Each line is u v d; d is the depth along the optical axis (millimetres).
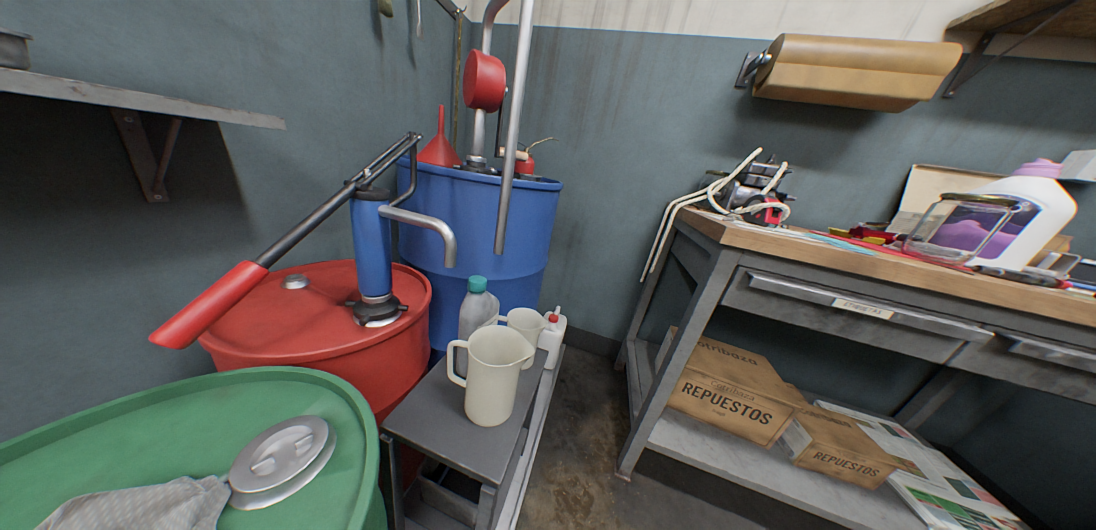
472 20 1043
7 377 343
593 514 726
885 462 695
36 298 349
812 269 505
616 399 1120
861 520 652
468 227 667
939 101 751
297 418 307
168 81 405
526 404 521
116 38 355
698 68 887
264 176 550
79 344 390
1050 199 525
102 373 416
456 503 532
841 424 793
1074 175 693
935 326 450
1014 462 878
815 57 693
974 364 477
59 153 339
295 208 621
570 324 1367
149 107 295
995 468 912
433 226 415
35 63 311
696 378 816
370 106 735
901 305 482
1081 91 672
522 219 712
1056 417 825
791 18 785
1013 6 597
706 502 804
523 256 771
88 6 332
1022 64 687
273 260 329
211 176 476
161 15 384
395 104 811
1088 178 685
